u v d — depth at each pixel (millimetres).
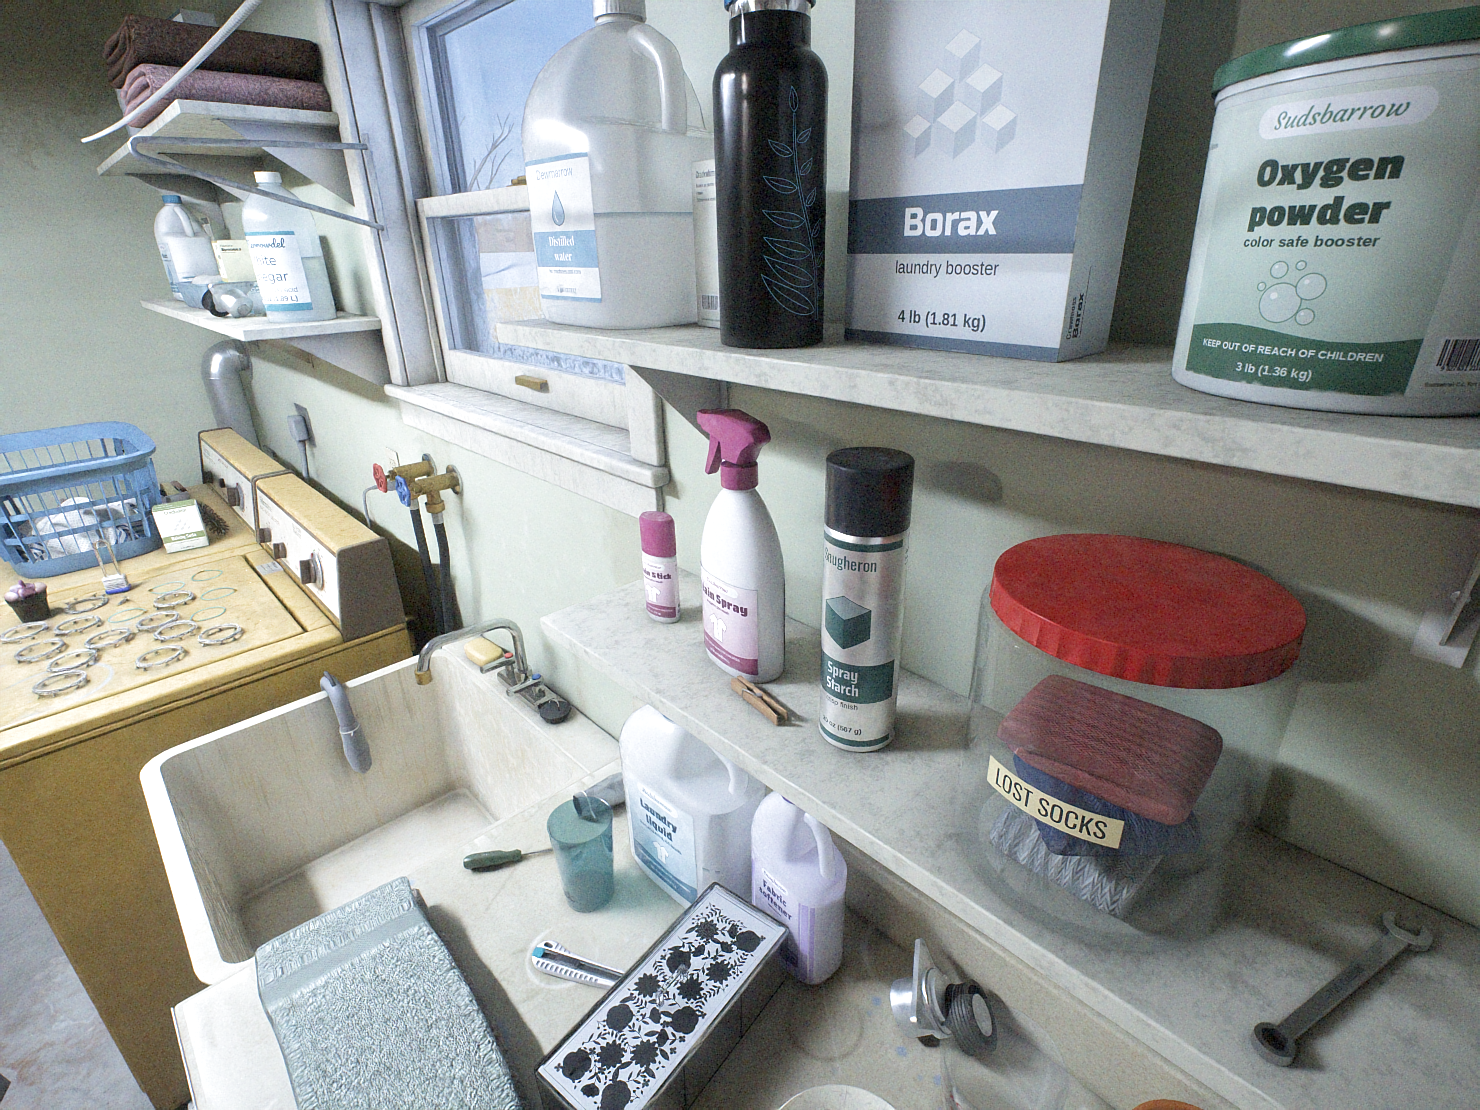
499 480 1273
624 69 585
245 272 1605
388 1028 675
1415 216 253
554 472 1092
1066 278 392
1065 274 391
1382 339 269
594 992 768
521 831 981
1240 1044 375
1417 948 420
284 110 1236
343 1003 697
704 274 601
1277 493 447
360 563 1436
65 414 2364
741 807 780
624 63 585
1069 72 363
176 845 1025
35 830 1193
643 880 901
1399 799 446
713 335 563
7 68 2082
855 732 586
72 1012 1700
